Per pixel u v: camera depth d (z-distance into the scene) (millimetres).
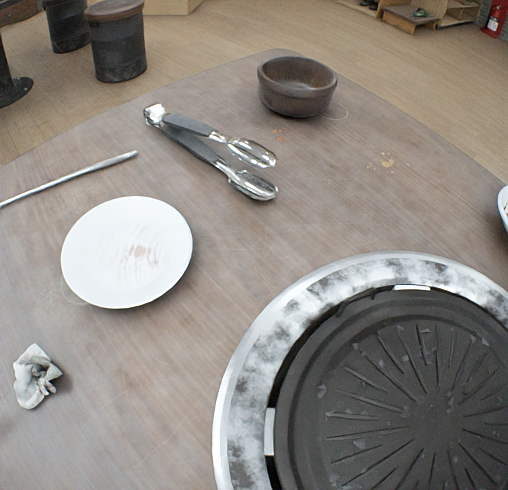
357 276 391
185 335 344
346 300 351
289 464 274
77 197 440
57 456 258
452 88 2225
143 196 446
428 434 282
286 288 380
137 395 304
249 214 437
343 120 568
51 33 2130
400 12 2788
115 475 257
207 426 293
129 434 281
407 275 395
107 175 465
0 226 405
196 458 275
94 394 300
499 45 3224
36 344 321
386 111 598
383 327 357
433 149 545
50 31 2122
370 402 304
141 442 278
